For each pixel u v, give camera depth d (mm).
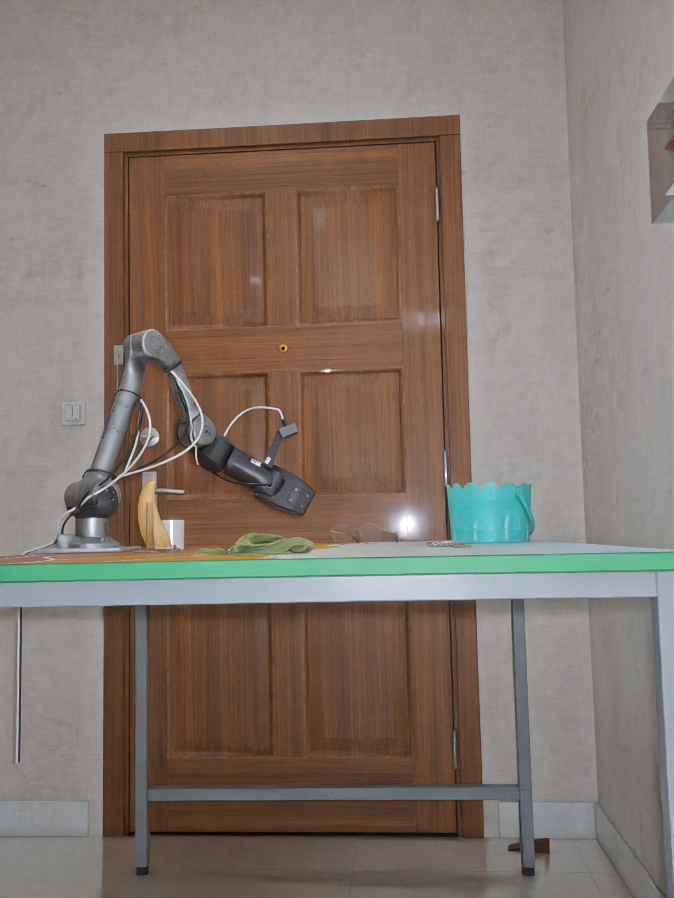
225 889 2256
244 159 2827
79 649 2734
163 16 2886
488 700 2628
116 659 2711
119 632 2718
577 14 2573
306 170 2808
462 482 2677
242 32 2861
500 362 2709
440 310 2759
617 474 2231
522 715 2338
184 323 2808
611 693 2368
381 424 2726
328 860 2437
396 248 2772
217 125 2842
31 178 2874
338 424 2736
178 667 2717
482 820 2591
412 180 2779
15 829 2690
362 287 2767
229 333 2783
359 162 2797
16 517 2784
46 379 2814
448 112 2788
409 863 2404
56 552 1757
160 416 2777
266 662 2700
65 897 2232
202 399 2776
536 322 2711
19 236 2861
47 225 2857
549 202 2739
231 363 2774
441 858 2436
